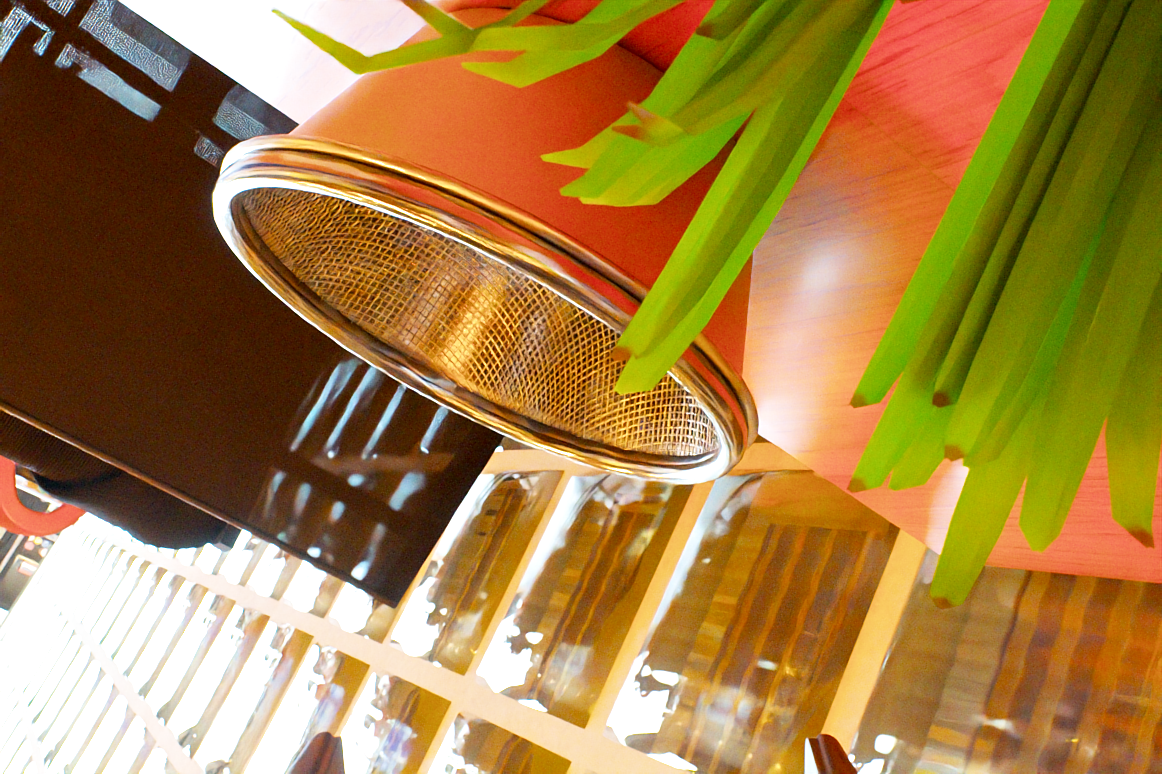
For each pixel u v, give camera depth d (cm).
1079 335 8.1
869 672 55.2
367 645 111.0
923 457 8.5
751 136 8.0
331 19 32.6
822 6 6.6
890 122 25.7
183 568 203.6
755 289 36.0
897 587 56.6
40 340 79.6
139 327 81.5
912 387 8.1
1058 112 8.4
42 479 129.6
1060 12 8.9
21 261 78.5
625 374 8.3
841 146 27.2
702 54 7.5
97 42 77.6
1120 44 8.5
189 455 83.7
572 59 7.8
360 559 88.7
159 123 79.7
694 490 76.7
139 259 80.8
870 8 8.3
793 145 8.1
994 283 8.2
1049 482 7.8
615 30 6.3
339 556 88.2
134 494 129.2
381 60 5.7
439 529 90.2
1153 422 8.0
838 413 42.2
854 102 25.6
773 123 8.1
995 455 8.5
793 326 37.2
